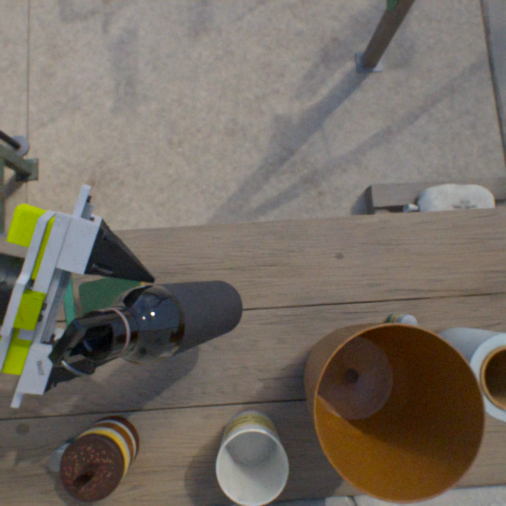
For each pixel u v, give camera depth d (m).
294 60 1.538
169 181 1.466
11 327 0.248
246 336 0.530
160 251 0.544
